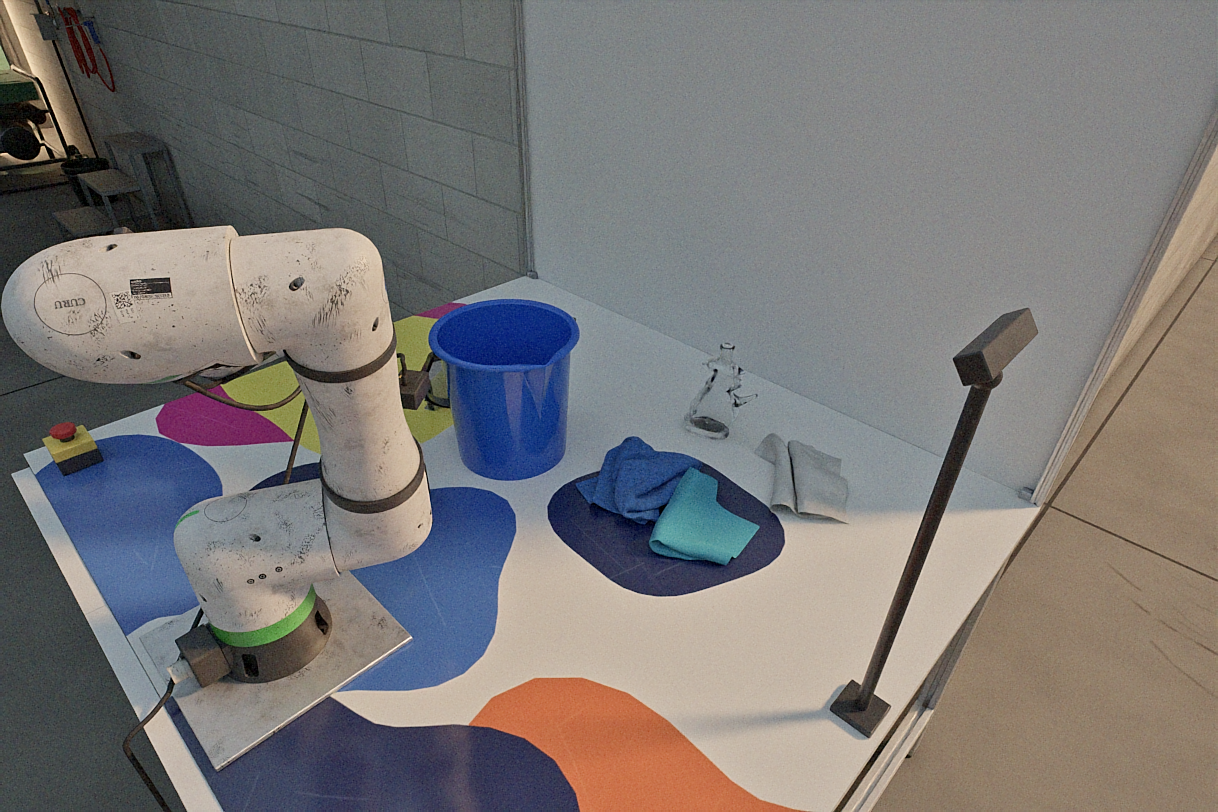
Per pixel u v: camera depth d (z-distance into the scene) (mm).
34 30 5474
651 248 1760
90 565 1139
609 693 967
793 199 1433
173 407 1518
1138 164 1024
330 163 2880
